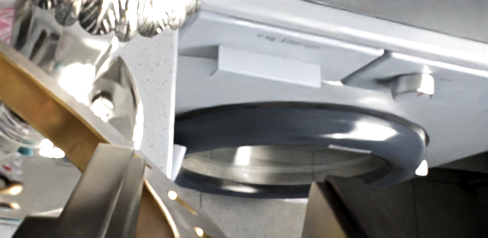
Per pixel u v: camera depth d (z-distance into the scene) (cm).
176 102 82.9
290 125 81.6
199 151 88.1
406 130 88.4
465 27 67.9
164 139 45.4
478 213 173.8
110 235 6.6
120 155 8.8
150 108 45.7
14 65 15.2
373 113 88.5
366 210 8.2
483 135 94.5
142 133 44.0
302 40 63.3
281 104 85.7
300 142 83.2
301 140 82.7
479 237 171.5
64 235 6.2
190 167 107.1
